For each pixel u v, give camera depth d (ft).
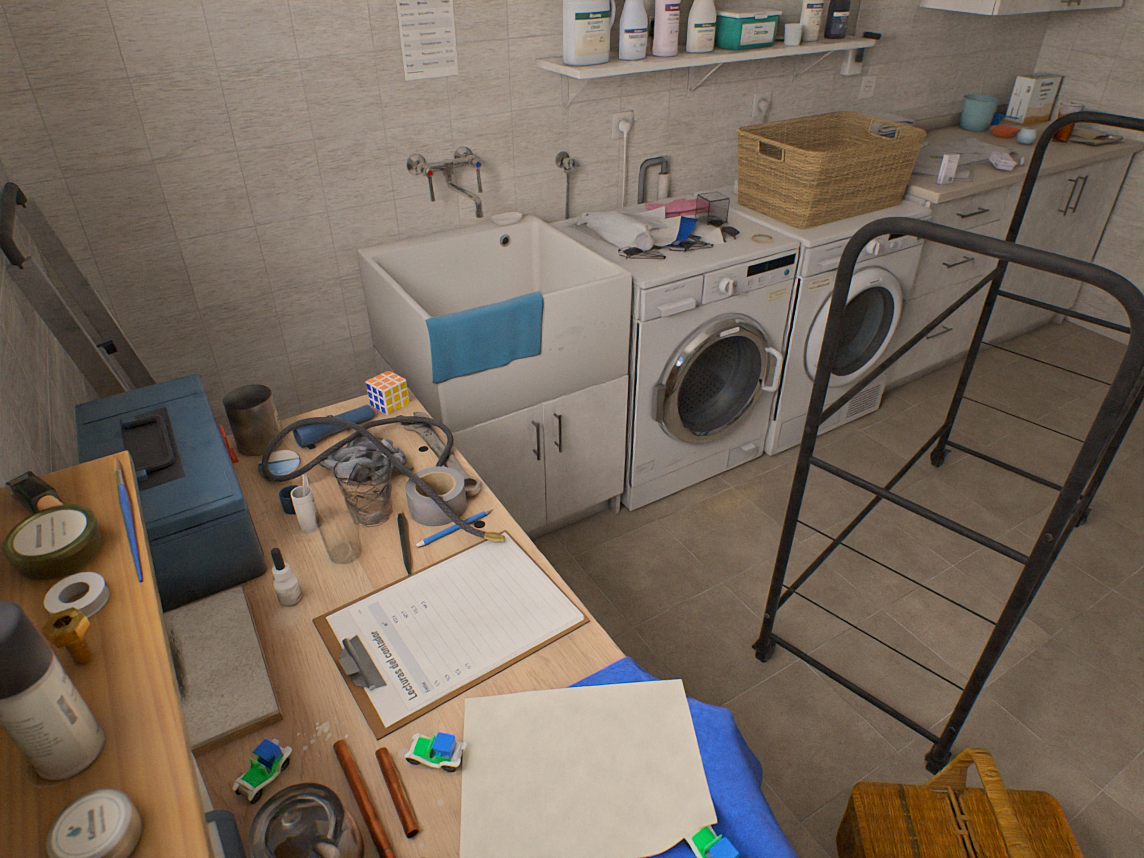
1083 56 10.754
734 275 7.270
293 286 7.062
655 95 8.103
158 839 1.684
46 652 1.675
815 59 9.024
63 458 4.121
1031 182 6.938
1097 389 10.409
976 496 8.529
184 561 3.383
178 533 3.298
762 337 7.745
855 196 7.955
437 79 6.809
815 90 9.271
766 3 8.255
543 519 7.636
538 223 7.768
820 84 9.265
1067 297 11.555
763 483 8.755
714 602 7.265
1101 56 10.553
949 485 8.696
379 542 3.853
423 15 6.459
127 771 1.821
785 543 5.767
